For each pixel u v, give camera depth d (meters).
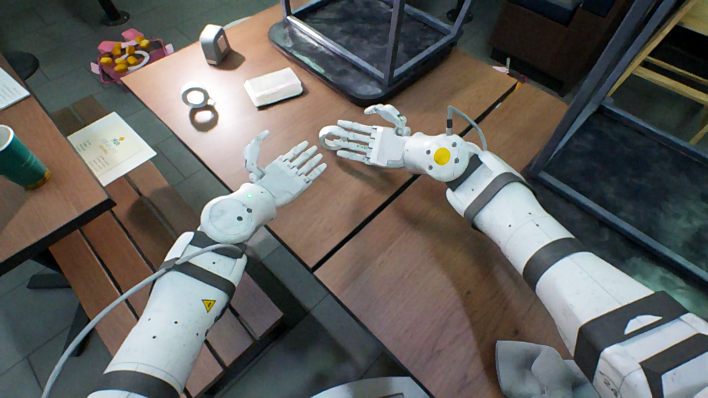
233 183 0.733
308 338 1.284
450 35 0.959
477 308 0.599
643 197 0.690
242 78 0.916
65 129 1.232
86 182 0.782
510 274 0.632
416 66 0.905
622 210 0.673
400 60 0.925
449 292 0.613
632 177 0.717
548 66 1.956
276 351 1.259
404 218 0.694
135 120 1.879
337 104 0.871
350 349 1.265
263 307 0.901
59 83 2.035
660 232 0.648
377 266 0.638
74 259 0.967
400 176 0.754
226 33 1.023
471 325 0.583
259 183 0.595
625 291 0.339
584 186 0.703
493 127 0.832
